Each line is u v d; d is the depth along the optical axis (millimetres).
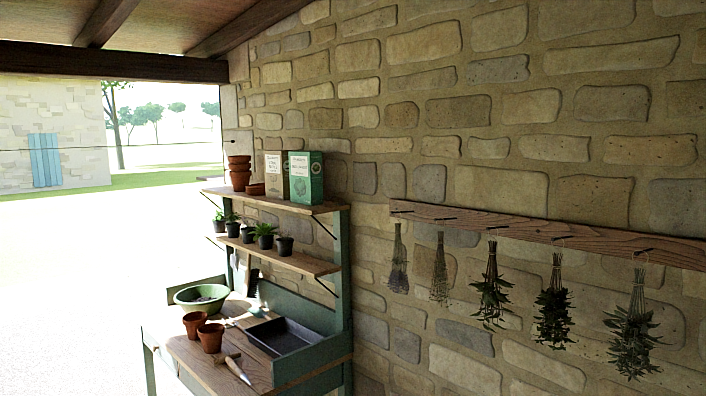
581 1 1134
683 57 997
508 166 1342
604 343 1190
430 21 1492
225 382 1772
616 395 1184
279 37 2157
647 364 1030
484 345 1475
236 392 1702
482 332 1475
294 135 2161
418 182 1603
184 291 2523
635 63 1061
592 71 1139
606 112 1119
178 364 2048
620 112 1096
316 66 1964
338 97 1885
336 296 1930
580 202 1192
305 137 2094
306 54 2015
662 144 1040
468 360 1530
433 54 1491
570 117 1192
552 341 1200
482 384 1499
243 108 2498
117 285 5484
